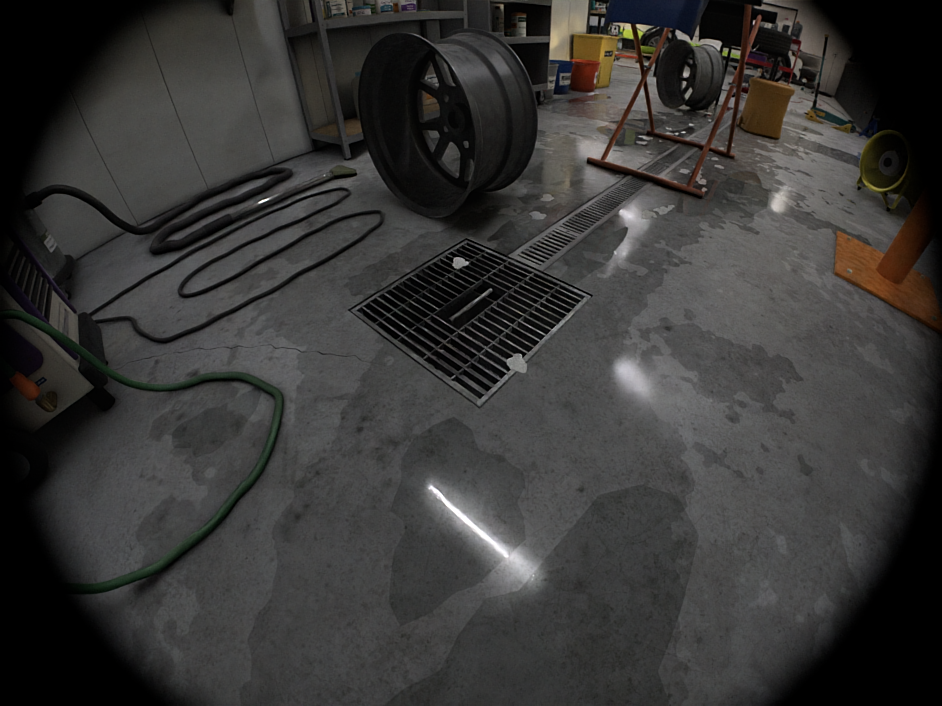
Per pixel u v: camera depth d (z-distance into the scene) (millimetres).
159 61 1168
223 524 524
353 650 406
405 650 409
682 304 879
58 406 573
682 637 395
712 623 401
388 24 1866
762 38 2161
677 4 814
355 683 377
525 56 2493
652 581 454
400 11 1621
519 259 1037
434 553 503
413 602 454
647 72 1501
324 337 836
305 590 461
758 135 2271
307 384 737
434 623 434
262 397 714
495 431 649
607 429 640
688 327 819
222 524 524
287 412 687
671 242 1096
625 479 571
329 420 673
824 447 569
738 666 355
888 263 922
